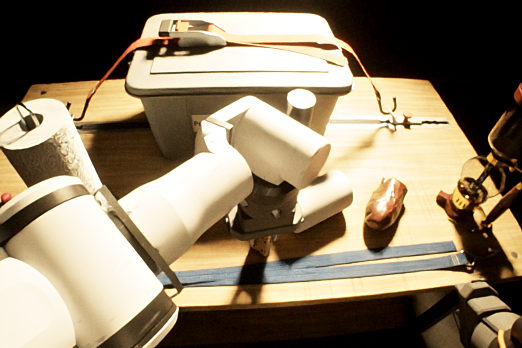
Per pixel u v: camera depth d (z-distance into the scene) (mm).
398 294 630
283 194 431
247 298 602
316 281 628
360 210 736
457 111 2303
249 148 395
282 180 409
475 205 678
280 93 634
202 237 678
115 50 2609
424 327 1015
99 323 193
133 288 212
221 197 314
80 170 518
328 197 657
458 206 704
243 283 618
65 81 2327
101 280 201
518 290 1449
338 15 3184
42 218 196
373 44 2570
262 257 656
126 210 265
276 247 671
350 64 2601
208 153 333
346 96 997
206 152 336
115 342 194
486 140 2121
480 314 443
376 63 2638
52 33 2795
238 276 627
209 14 810
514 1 5847
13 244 190
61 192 211
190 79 627
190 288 609
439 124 938
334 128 902
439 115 968
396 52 2782
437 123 956
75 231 205
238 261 648
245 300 600
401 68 2618
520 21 5213
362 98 996
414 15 3340
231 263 645
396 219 724
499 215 671
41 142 432
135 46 695
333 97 674
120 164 790
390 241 689
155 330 207
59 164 474
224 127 361
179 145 759
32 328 159
